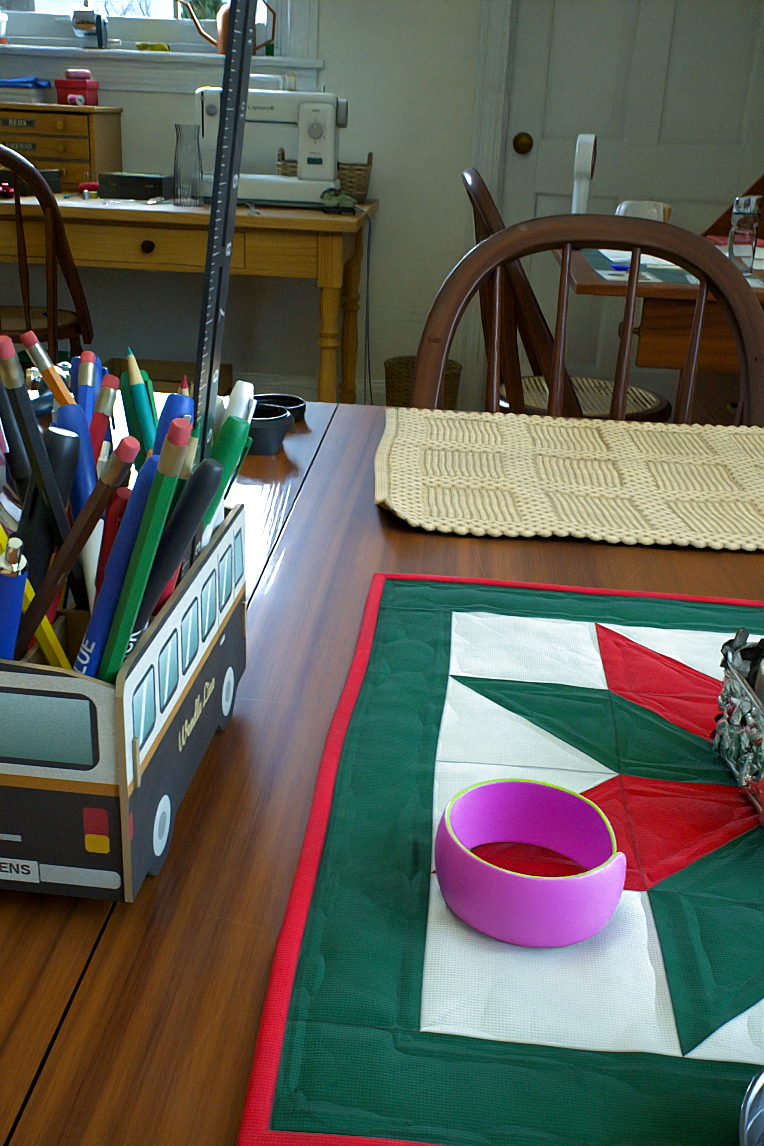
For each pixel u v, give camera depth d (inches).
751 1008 15.89
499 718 23.14
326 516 34.28
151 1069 14.56
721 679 25.18
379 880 18.09
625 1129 13.89
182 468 15.22
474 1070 14.63
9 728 16.04
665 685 24.75
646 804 20.42
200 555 19.70
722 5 134.10
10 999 15.57
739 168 140.40
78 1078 14.38
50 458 17.18
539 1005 15.73
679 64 136.84
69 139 129.36
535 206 144.06
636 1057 14.93
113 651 15.45
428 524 33.16
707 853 19.19
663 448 42.43
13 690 15.80
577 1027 15.40
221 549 20.84
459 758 21.65
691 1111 14.15
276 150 140.52
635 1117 14.05
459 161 139.41
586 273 83.73
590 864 18.42
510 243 53.00
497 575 30.52
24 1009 15.42
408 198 141.45
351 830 19.38
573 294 147.60
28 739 16.07
